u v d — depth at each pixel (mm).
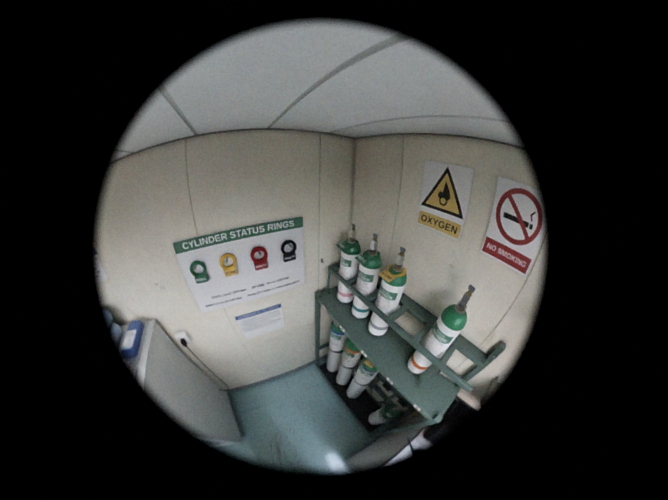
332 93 271
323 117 457
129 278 435
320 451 668
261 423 873
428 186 523
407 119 366
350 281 833
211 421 502
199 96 183
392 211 716
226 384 1043
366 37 85
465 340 431
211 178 543
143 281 488
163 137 312
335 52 125
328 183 828
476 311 409
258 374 1188
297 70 174
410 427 394
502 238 308
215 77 142
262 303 911
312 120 493
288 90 251
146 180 380
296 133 639
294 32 81
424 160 505
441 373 477
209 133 473
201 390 651
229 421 697
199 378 723
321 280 1078
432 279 589
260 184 663
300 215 823
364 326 802
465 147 346
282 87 234
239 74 156
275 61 141
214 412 610
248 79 180
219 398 818
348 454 628
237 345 936
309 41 101
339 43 104
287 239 825
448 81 122
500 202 293
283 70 170
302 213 824
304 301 1078
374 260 693
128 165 301
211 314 759
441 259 540
